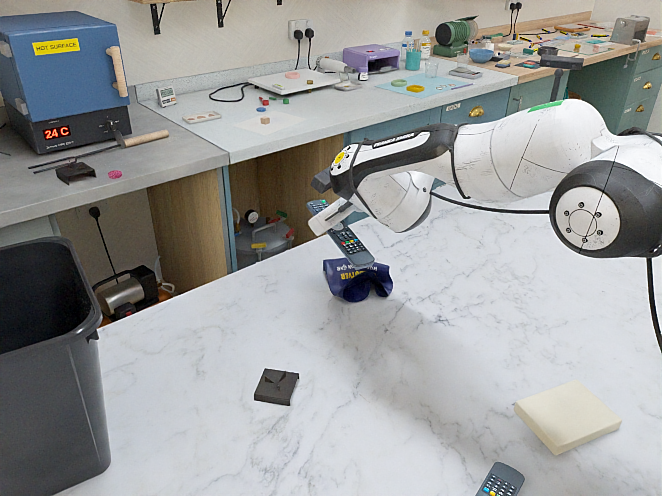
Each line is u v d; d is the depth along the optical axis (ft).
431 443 3.073
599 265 4.716
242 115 6.087
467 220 5.387
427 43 8.500
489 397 3.379
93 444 2.691
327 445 3.049
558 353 3.738
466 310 4.134
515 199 2.324
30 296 2.971
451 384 3.469
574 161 2.011
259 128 5.713
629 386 3.481
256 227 7.058
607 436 3.137
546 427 3.082
